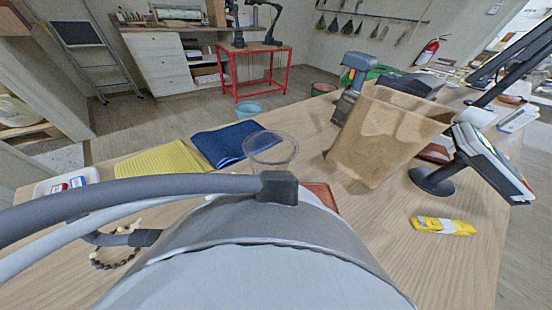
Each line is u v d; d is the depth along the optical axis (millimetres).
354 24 2931
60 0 1575
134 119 1944
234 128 471
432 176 362
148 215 277
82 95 2022
